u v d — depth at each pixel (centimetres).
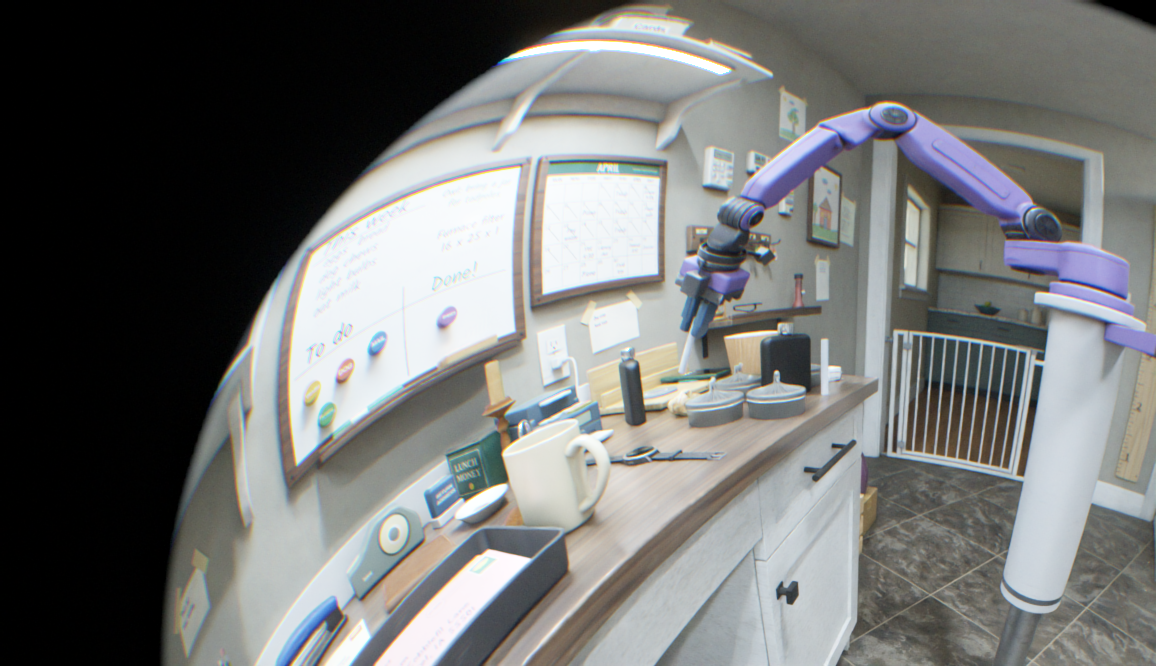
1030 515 67.0
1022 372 358.0
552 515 32.5
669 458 45.8
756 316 93.4
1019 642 85.9
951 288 355.3
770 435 51.2
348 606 29.4
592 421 55.2
